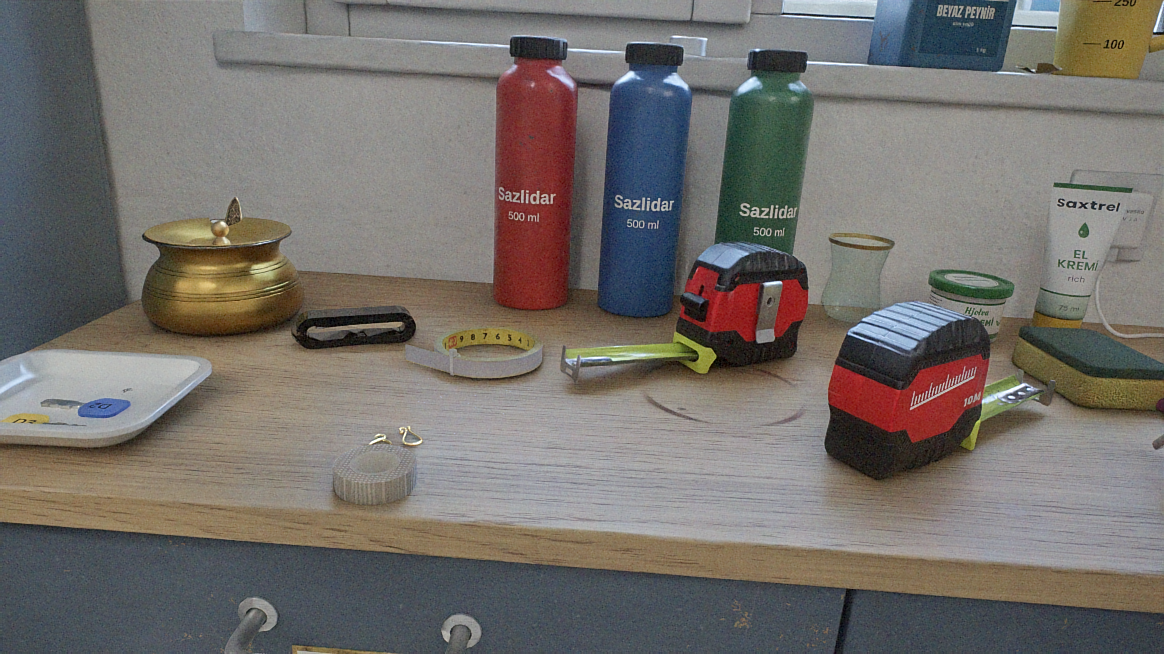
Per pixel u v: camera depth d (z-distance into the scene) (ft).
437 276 2.638
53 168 2.305
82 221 2.446
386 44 2.366
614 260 2.269
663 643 1.324
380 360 1.870
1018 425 1.702
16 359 1.611
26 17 2.163
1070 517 1.340
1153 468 1.537
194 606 1.355
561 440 1.517
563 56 2.149
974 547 1.236
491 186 2.528
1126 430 1.707
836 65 2.317
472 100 2.443
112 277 2.612
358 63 2.388
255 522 1.252
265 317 1.978
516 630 1.333
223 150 2.539
